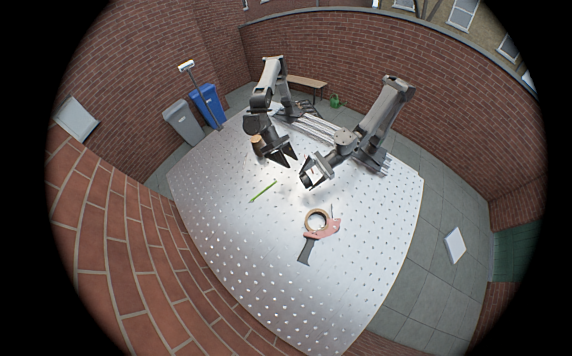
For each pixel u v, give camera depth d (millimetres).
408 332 471
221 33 1988
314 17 1336
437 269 788
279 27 1784
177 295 191
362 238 448
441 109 1161
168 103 1559
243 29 2167
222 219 518
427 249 958
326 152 693
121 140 1055
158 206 433
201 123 2382
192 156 750
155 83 1172
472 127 875
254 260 425
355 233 463
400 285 820
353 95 2170
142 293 108
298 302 332
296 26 1625
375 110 339
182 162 728
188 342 91
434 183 1410
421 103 1365
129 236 185
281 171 642
